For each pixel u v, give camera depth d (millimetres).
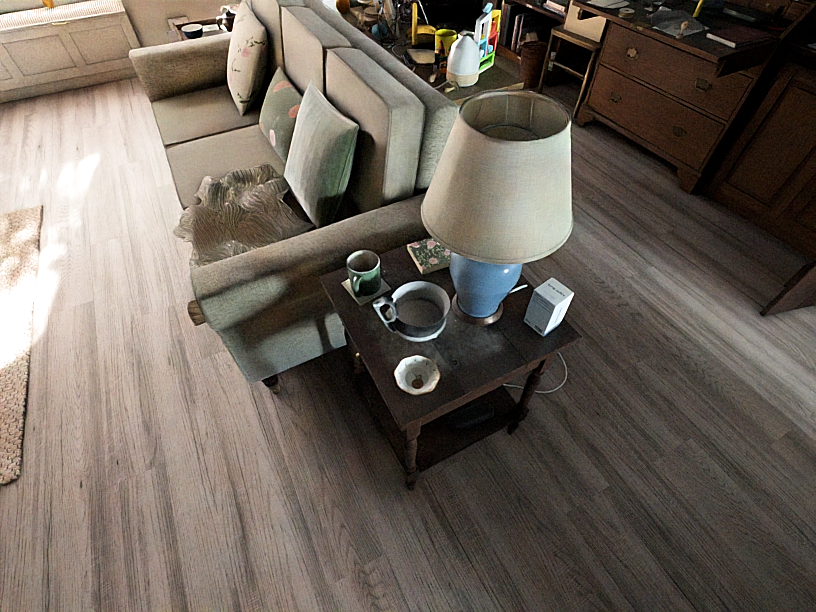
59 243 2224
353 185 1574
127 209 2401
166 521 1363
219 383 1681
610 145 2763
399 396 937
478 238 746
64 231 2285
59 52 3213
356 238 1274
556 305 941
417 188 1466
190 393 1654
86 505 1397
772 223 2162
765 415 1565
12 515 1380
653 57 2324
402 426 894
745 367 1695
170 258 2140
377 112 1271
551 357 1110
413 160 1375
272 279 1187
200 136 2053
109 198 2469
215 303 1142
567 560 1279
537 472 1445
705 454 1476
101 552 1309
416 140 1326
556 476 1436
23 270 2082
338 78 1447
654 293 1949
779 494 1390
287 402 1624
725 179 2272
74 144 2861
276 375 1561
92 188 2535
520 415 1369
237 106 2153
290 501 1396
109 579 1263
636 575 1252
